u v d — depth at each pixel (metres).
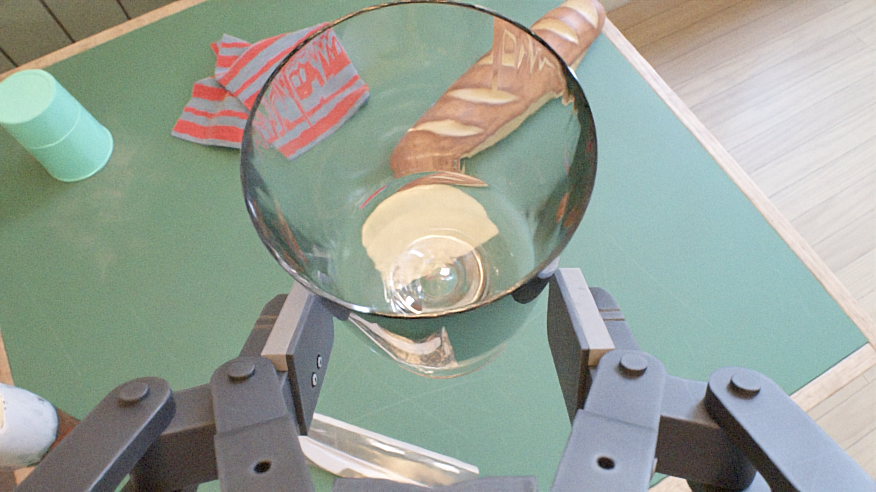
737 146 1.430
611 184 0.596
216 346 0.537
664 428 0.103
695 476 0.105
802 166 1.404
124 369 0.530
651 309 0.542
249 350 0.124
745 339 0.529
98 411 0.101
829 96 1.486
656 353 0.526
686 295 0.547
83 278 0.567
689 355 0.524
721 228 0.574
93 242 0.582
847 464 0.084
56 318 0.551
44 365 0.533
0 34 0.862
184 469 0.107
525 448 0.496
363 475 0.490
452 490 0.085
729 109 1.475
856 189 1.375
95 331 0.545
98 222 0.591
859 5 1.612
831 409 1.173
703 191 0.591
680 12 1.609
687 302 0.544
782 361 0.520
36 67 0.677
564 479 0.078
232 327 0.544
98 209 0.598
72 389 0.523
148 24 0.699
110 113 0.647
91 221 0.592
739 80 1.511
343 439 0.502
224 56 0.657
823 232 1.332
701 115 1.469
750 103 1.481
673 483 0.482
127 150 0.626
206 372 0.527
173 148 0.626
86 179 0.613
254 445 0.085
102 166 0.616
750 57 1.541
